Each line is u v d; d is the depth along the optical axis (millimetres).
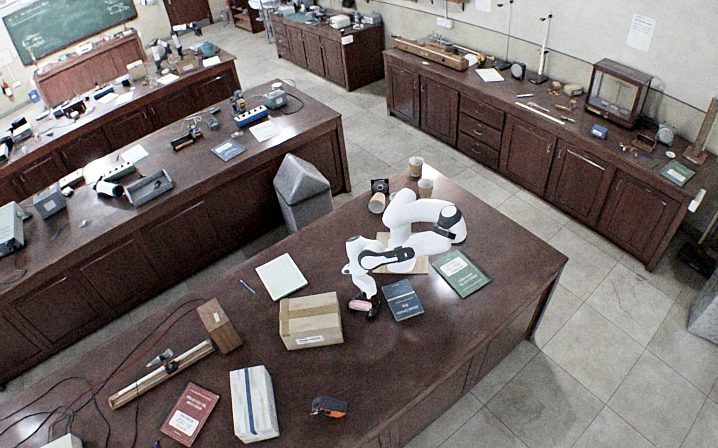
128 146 3625
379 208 2577
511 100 3472
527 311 2233
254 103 3901
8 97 7613
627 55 2966
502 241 2270
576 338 2661
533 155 3515
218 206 3276
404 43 4459
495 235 2310
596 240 3296
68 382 1829
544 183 3561
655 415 2131
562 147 3197
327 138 3614
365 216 2545
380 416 1629
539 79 3708
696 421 2021
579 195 3273
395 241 2165
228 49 8046
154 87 4683
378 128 4965
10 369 2680
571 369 2497
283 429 1621
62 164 4297
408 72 4401
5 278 2463
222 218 3364
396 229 2107
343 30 5200
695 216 3054
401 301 2040
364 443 1648
